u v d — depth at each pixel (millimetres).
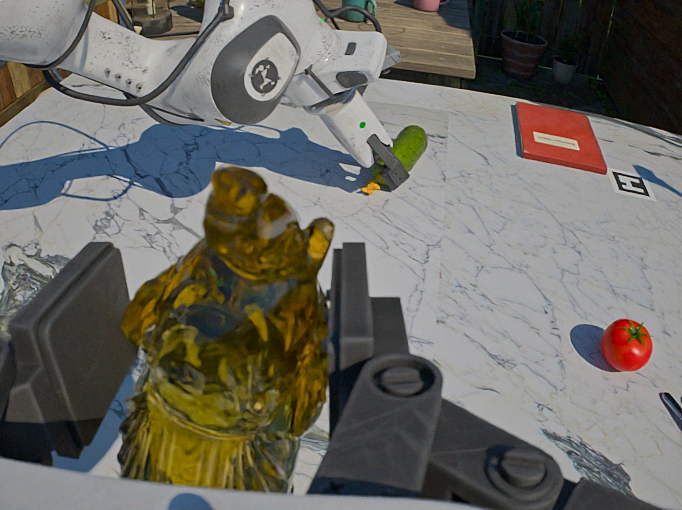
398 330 95
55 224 643
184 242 623
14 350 85
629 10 2553
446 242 640
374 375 77
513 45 2832
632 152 860
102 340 104
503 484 60
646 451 418
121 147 796
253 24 453
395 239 640
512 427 446
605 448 424
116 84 482
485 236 652
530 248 637
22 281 559
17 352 81
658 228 685
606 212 707
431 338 524
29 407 78
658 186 776
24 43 308
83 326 95
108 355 107
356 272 98
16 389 75
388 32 1233
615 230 675
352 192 713
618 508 57
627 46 2615
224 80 444
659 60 2170
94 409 98
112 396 107
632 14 2508
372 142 621
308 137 826
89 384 97
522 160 803
